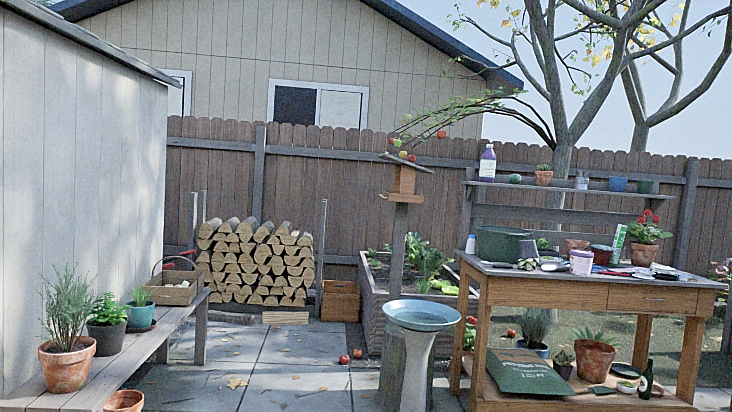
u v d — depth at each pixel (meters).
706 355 3.754
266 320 3.722
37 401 1.497
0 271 1.571
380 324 3.244
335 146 4.971
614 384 2.609
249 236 3.842
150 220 2.863
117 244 2.435
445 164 5.034
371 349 3.257
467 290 2.695
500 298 2.281
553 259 2.428
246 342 3.323
